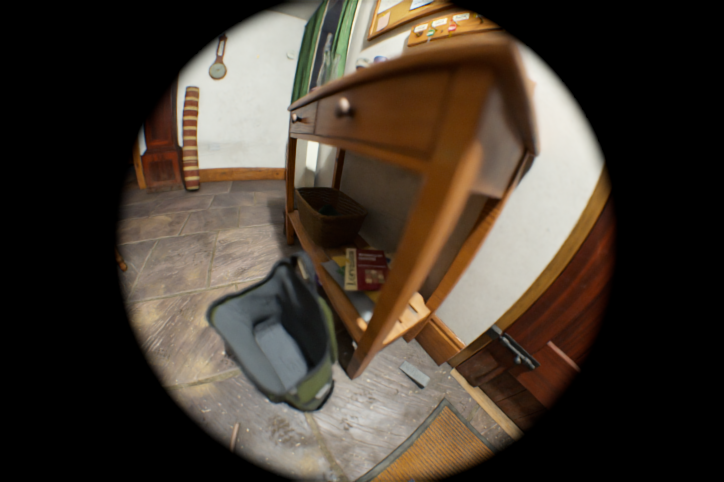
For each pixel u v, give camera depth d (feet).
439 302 1.638
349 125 0.923
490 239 1.337
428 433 1.155
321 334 1.166
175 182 4.201
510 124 0.551
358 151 0.899
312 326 1.270
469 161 0.459
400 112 0.607
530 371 1.074
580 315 0.806
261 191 5.682
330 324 1.036
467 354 1.688
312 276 0.978
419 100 0.524
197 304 1.739
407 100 0.566
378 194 2.524
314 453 0.893
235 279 2.310
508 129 0.563
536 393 0.974
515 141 0.678
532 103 0.394
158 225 2.661
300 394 0.776
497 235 1.281
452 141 0.462
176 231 2.720
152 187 3.670
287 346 1.734
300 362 1.620
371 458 0.931
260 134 5.844
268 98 5.198
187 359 1.162
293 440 0.949
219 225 3.349
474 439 1.057
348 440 1.055
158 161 3.459
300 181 4.742
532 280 1.063
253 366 0.774
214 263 2.424
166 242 2.379
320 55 4.579
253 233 3.434
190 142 3.841
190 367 1.115
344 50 2.326
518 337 1.215
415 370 1.746
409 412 1.357
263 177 6.854
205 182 5.423
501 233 1.250
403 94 0.573
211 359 1.295
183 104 3.256
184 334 1.358
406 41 1.509
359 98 0.804
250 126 5.442
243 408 1.041
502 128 0.527
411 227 0.661
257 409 1.084
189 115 3.475
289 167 2.577
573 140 0.662
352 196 3.146
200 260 2.367
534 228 1.024
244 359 0.760
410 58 0.455
